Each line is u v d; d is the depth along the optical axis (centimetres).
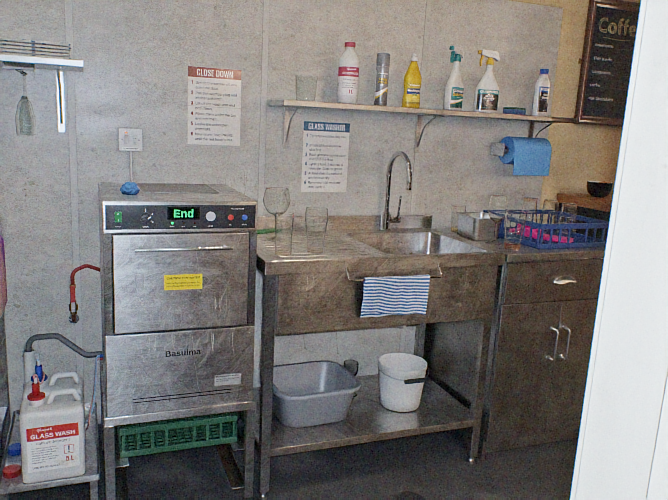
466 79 286.8
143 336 200.3
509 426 263.5
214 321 207.8
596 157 323.7
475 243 260.0
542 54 298.6
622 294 46.3
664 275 42.9
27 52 201.0
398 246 279.9
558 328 262.2
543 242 267.8
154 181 246.5
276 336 279.2
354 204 279.5
